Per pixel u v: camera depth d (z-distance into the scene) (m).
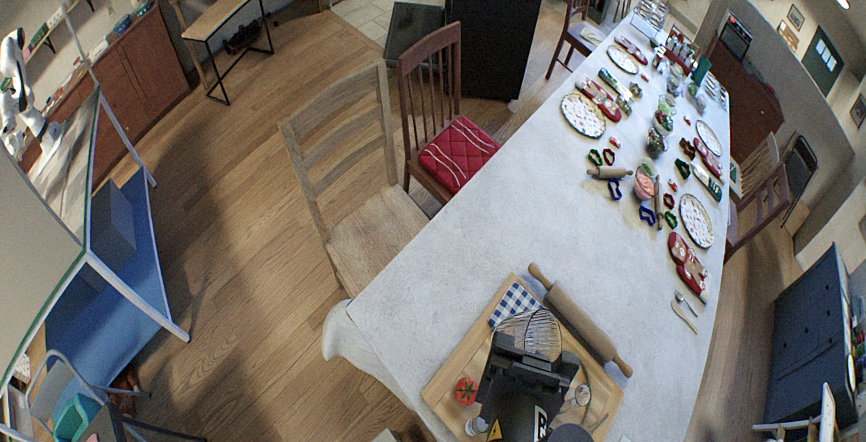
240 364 1.410
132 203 1.557
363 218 1.308
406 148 1.414
